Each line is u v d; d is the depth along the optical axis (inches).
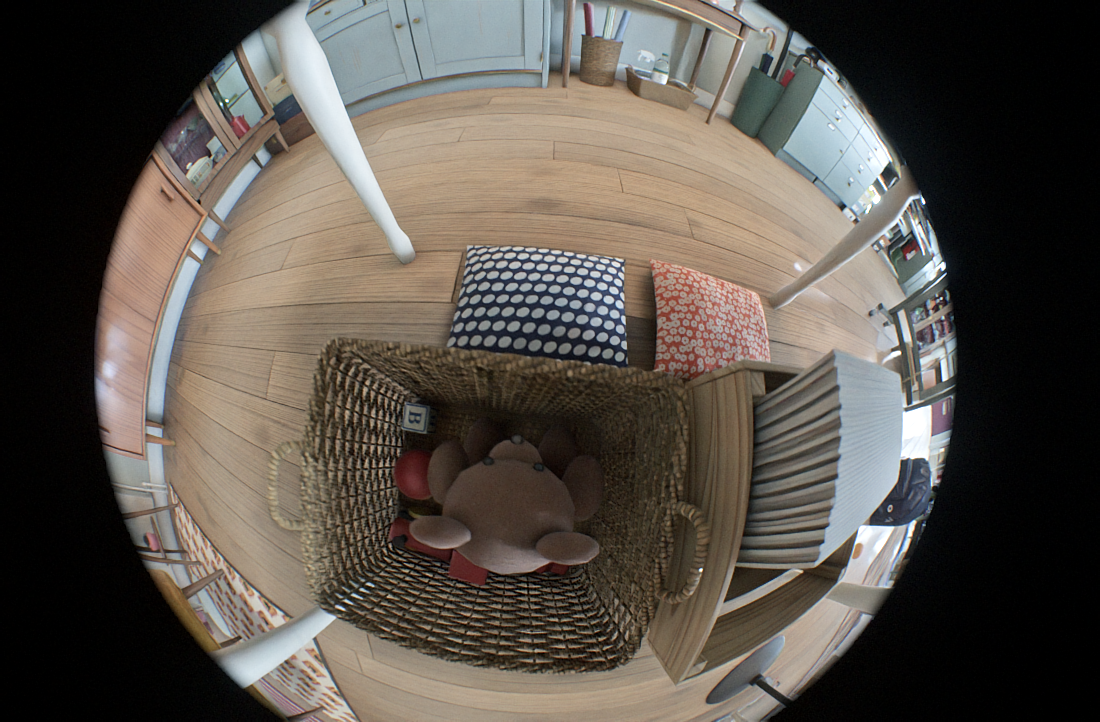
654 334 16.99
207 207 15.45
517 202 20.19
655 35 18.25
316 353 16.94
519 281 14.59
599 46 21.14
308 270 19.14
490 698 9.19
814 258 20.15
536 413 15.51
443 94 29.62
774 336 17.00
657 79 26.24
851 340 17.00
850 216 26.41
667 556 6.81
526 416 15.41
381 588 8.98
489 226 19.48
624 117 26.02
